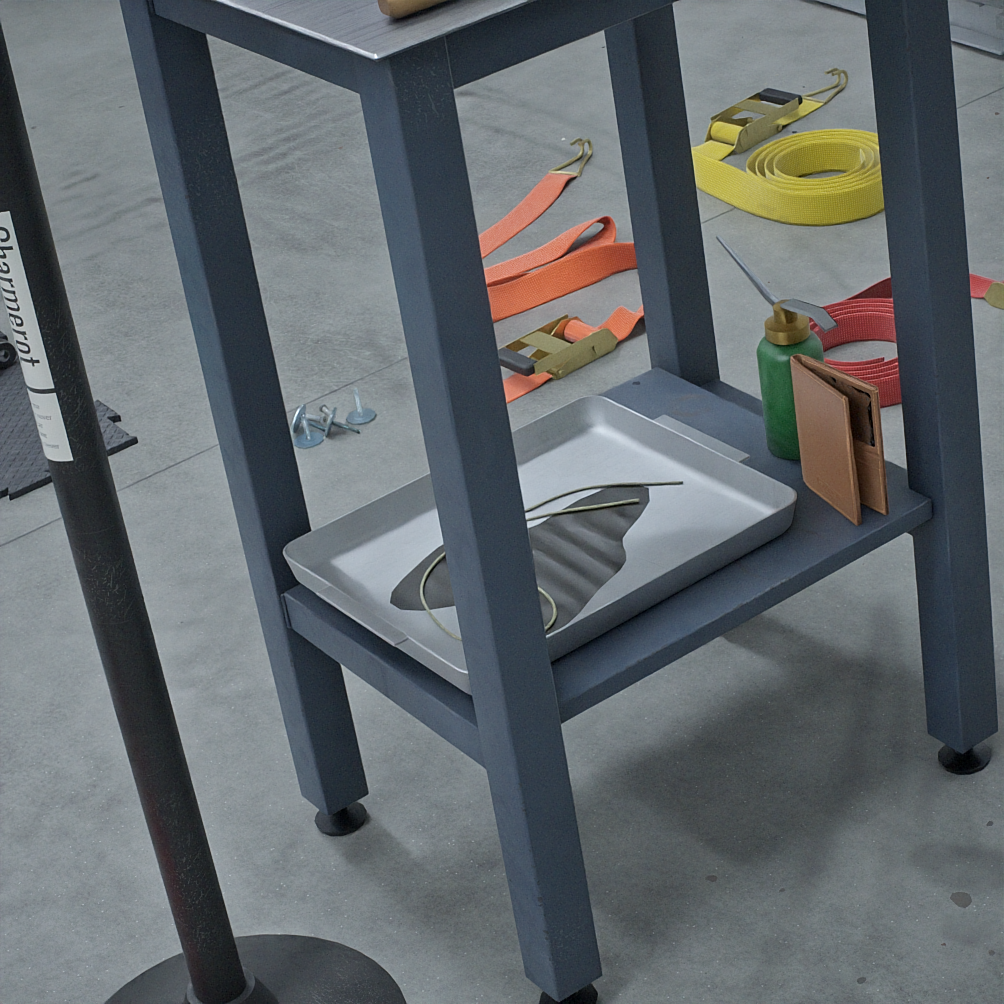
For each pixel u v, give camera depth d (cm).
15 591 293.9
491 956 226.2
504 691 199.1
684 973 220.3
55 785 259.1
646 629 212.5
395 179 179.2
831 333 313.6
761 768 243.9
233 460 225.4
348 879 238.8
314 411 321.0
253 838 246.5
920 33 201.7
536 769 203.9
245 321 218.3
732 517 225.0
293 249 365.0
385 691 219.8
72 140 417.4
